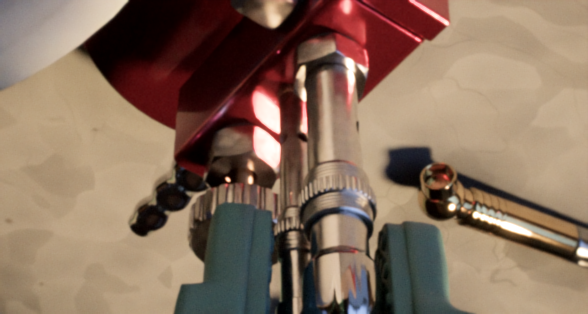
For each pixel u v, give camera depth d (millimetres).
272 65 224
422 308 170
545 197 348
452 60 305
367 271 177
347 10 213
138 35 272
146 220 272
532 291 384
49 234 358
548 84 312
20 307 387
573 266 374
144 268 372
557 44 301
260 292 171
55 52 164
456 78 310
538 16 294
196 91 251
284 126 219
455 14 293
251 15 220
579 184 343
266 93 229
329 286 173
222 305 165
